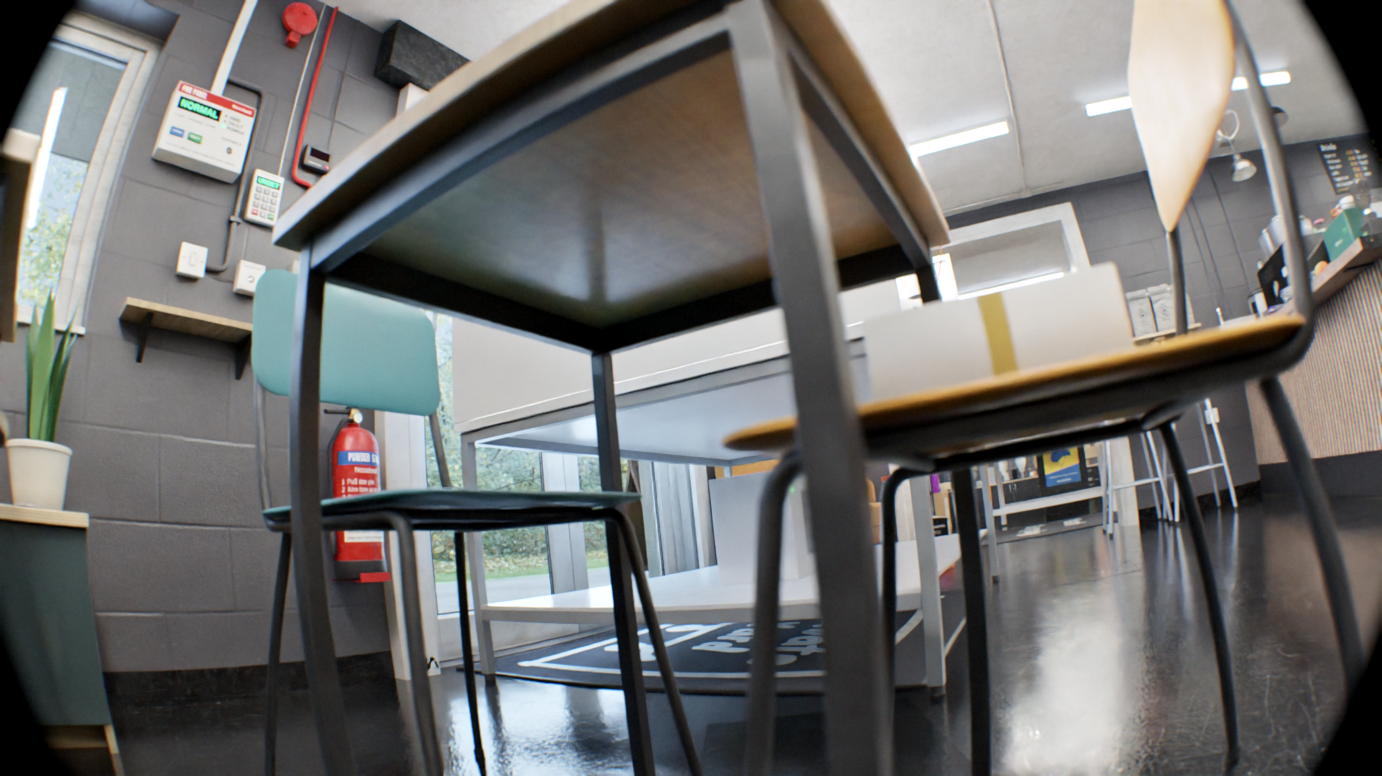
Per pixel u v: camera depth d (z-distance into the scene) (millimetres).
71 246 1126
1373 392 1405
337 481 1599
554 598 1883
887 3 2238
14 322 545
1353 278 1432
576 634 2579
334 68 1863
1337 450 1779
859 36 2457
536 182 572
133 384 1184
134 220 1205
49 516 672
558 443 2216
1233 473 3054
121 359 1158
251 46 1543
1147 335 3232
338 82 1880
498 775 922
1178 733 597
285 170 1678
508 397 1767
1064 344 382
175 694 1093
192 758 771
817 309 298
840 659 270
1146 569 1846
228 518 1379
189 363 1345
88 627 703
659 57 372
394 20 2021
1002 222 4063
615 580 938
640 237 715
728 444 405
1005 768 702
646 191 615
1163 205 551
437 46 2194
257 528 1452
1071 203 3825
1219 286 3209
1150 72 473
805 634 2055
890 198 585
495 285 794
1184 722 621
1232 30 264
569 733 1177
